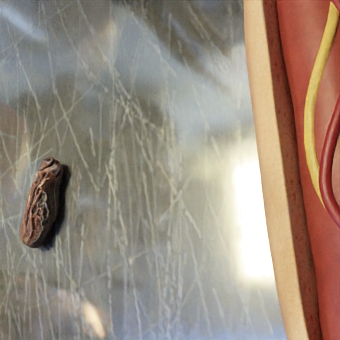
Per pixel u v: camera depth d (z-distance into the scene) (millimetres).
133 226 188
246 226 164
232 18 184
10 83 245
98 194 200
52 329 198
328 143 122
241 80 177
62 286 200
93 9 225
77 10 231
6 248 221
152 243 182
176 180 182
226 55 182
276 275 128
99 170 203
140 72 202
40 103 230
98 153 205
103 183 200
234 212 167
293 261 121
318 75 127
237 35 182
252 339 155
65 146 216
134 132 197
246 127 172
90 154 207
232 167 171
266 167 133
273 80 135
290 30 137
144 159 192
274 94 134
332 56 127
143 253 183
